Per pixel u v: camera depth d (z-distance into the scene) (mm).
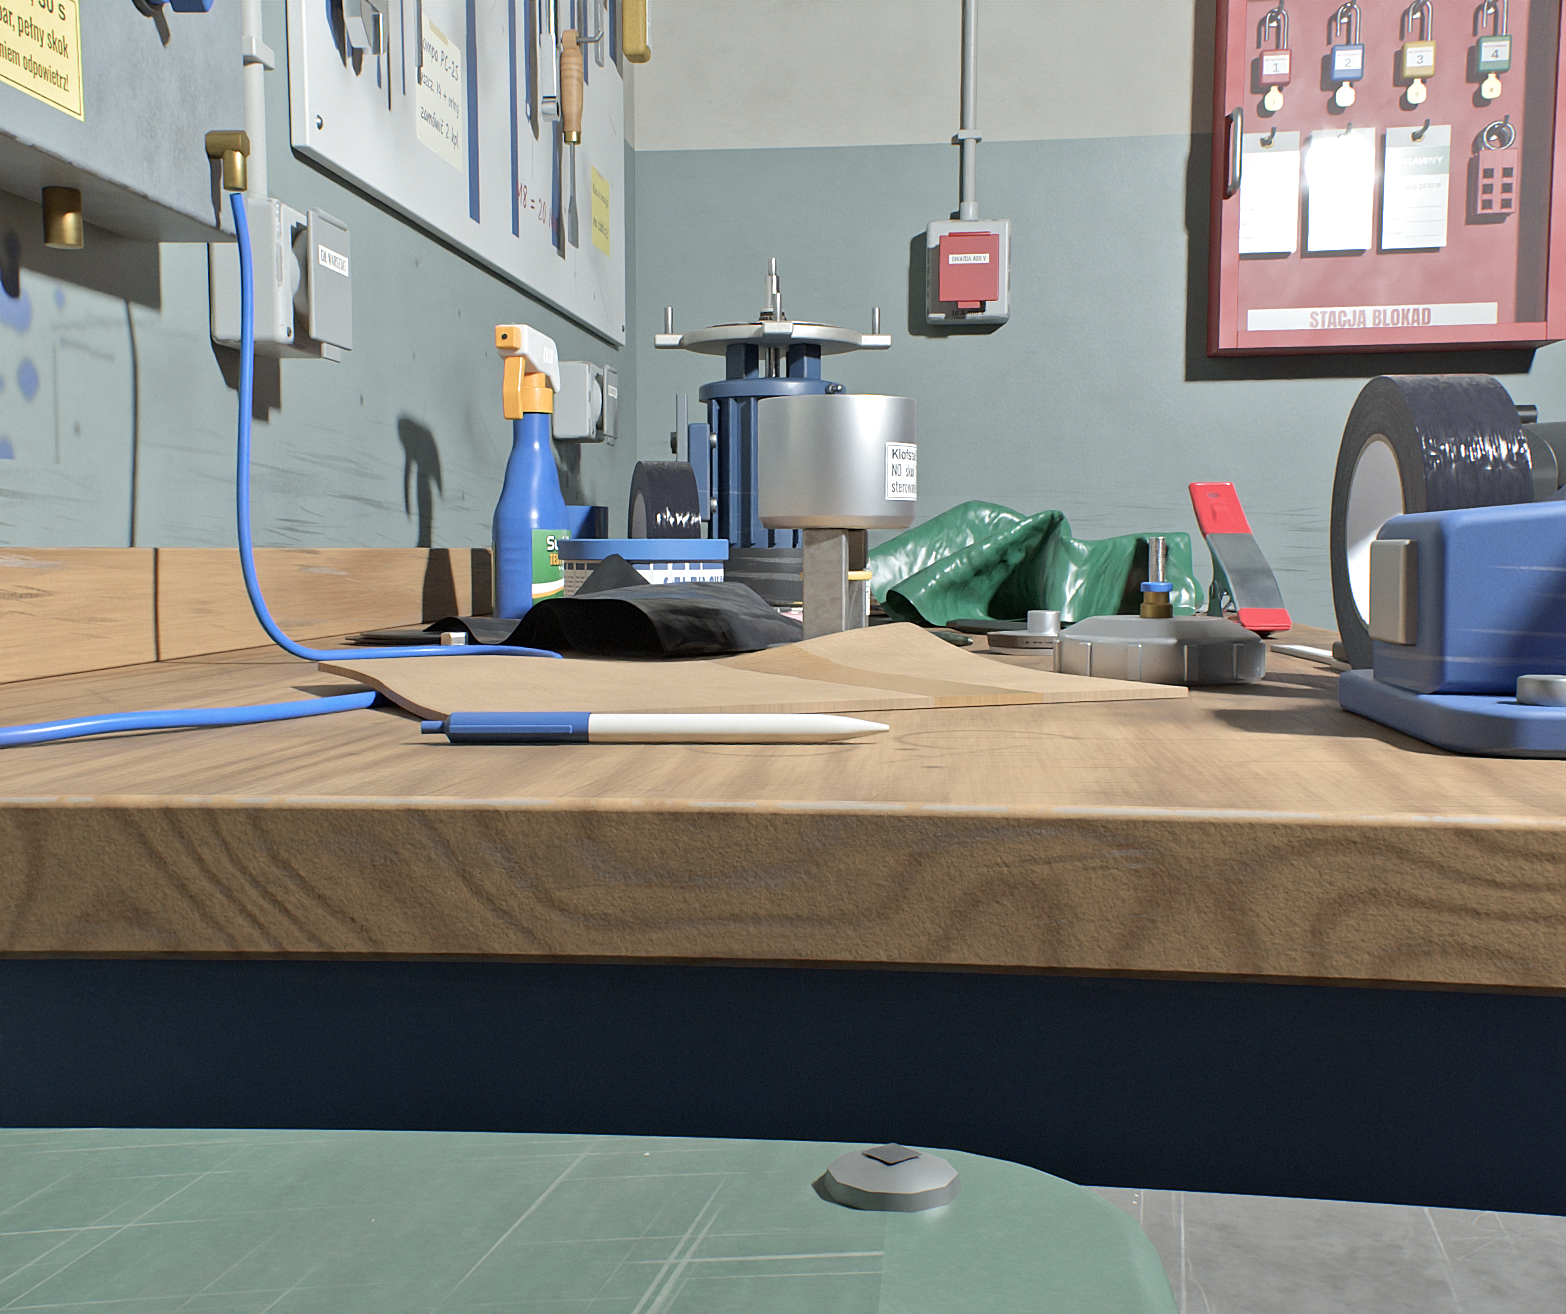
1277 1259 288
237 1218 207
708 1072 444
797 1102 442
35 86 749
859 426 882
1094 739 568
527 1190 214
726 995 443
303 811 440
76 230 829
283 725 616
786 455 891
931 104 2440
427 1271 191
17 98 736
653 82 2476
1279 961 418
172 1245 200
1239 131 2257
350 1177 219
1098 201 2423
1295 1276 281
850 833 427
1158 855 420
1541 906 412
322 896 440
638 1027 446
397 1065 452
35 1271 194
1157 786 458
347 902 439
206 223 915
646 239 2485
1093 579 1327
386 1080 452
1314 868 416
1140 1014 433
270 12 1168
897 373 2457
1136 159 2416
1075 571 1319
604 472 2263
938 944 425
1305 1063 430
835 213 2458
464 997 450
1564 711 521
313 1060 454
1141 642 788
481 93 1626
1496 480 697
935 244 2387
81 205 835
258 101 1094
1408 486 717
